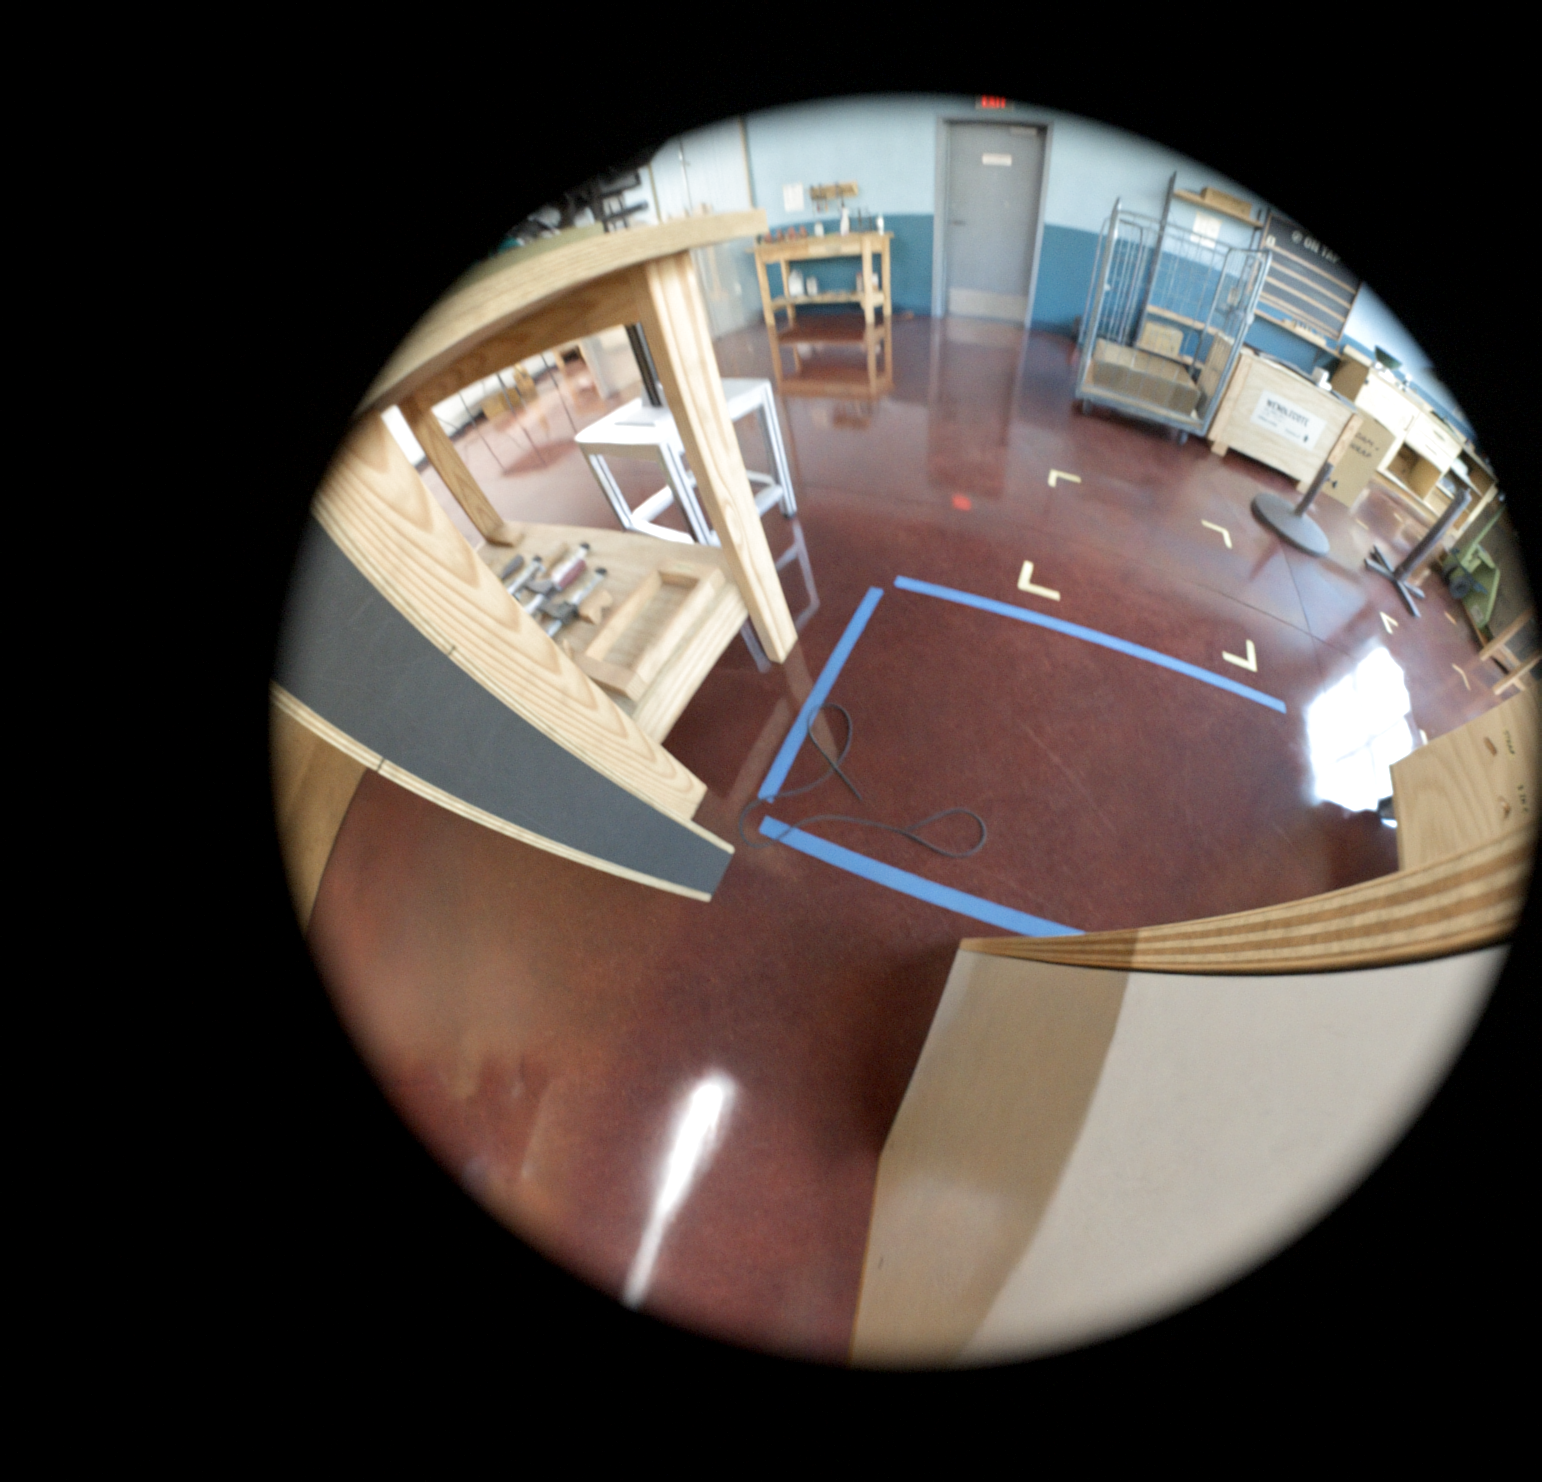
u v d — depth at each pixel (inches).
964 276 111.83
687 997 26.68
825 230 99.22
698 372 18.12
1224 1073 2.99
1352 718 38.27
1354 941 2.25
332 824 28.27
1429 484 72.40
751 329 122.82
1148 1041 4.58
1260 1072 2.55
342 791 30.14
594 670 25.78
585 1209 16.35
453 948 25.86
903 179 76.81
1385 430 47.63
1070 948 8.99
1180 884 30.59
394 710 7.27
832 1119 22.97
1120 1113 4.23
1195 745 36.65
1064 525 52.18
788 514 51.73
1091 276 87.57
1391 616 48.66
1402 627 47.61
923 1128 14.63
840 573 47.04
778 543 50.04
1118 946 6.76
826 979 27.85
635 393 90.77
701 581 29.58
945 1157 9.99
